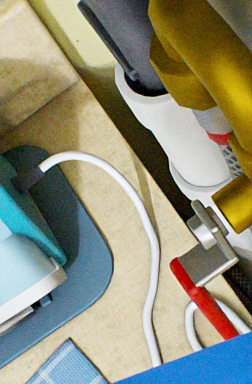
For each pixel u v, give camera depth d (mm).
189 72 372
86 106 733
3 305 648
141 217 670
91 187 705
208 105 390
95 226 688
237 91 324
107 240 684
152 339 639
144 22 486
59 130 733
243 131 334
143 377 75
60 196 706
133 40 488
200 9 334
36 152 727
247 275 738
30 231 624
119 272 671
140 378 76
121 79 521
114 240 682
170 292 653
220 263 396
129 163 702
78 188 708
